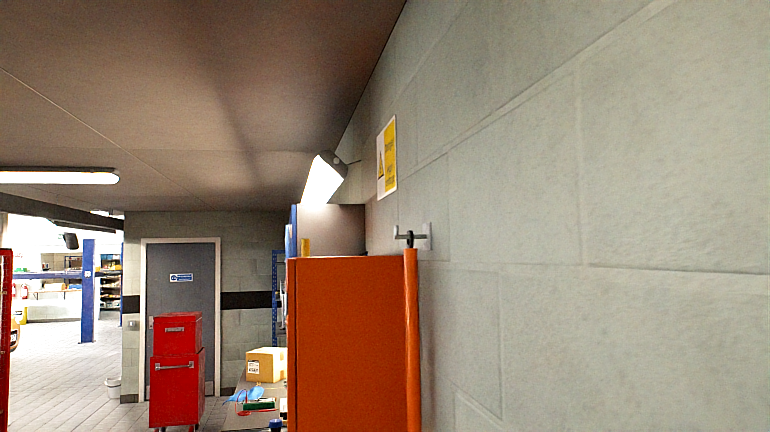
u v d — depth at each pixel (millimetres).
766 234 343
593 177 529
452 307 978
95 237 16261
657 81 439
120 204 6061
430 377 1133
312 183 2120
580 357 556
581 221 555
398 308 1219
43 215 4653
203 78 1858
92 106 2179
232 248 7130
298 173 4028
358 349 1196
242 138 2804
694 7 401
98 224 5999
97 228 6251
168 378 5310
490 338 800
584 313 547
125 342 6814
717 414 383
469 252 885
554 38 604
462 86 916
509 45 723
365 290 1207
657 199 440
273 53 1641
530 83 663
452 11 967
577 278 563
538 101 644
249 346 7089
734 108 366
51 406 6726
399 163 1418
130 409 6491
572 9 566
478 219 843
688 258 407
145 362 6844
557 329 601
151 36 1504
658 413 442
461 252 924
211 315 7028
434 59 1083
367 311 1205
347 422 1181
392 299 1217
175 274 6973
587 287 542
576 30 559
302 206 1987
